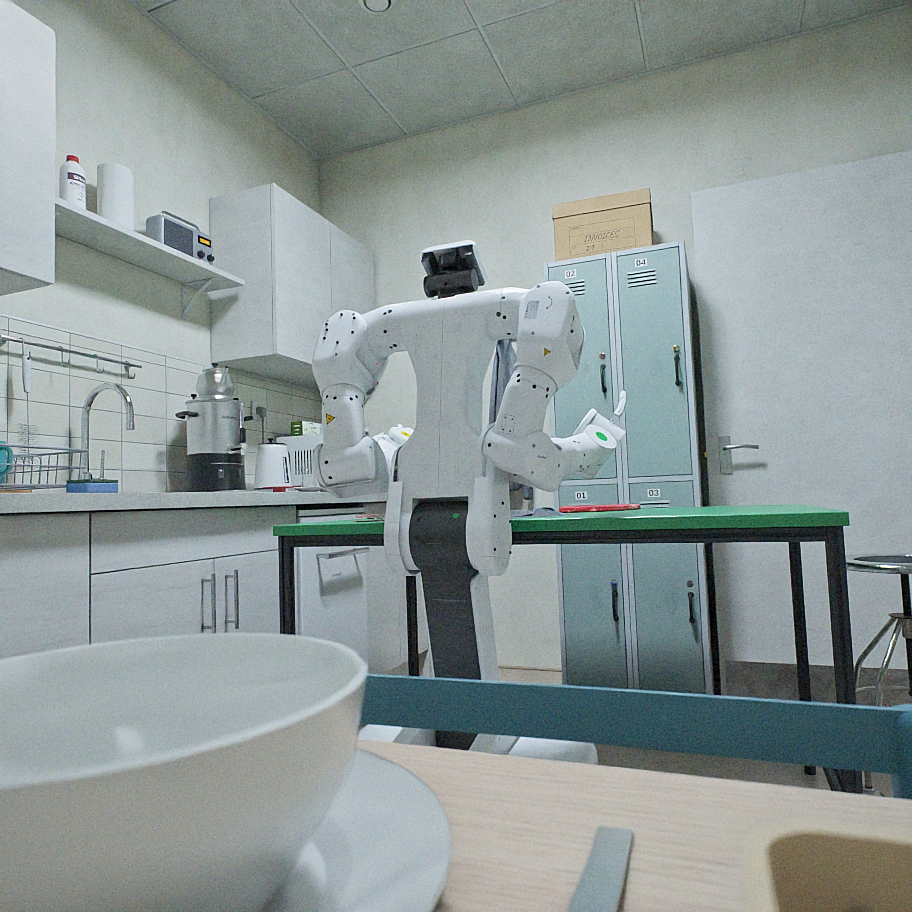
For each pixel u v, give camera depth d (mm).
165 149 2585
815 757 312
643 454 2482
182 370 2595
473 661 1294
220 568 1911
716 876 212
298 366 2885
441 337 1338
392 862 201
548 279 2652
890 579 2413
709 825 244
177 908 149
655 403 2476
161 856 143
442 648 1310
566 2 2542
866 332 2479
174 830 143
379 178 3483
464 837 242
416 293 3370
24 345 2001
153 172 2521
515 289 1314
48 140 1756
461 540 1236
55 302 2111
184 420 2587
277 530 1792
